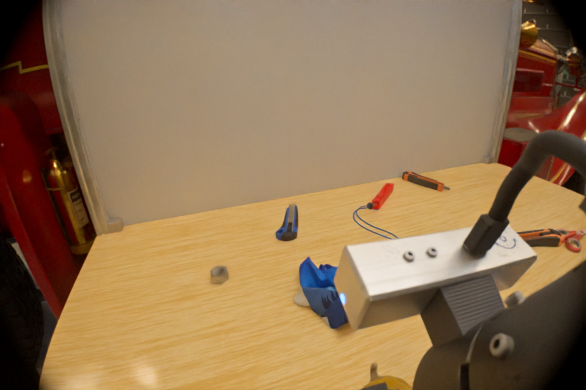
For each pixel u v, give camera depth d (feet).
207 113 2.152
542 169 4.512
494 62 2.949
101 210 2.049
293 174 2.610
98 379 1.044
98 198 2.021
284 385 1.058
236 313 1.407
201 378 1.083
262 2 1.980
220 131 2.238
